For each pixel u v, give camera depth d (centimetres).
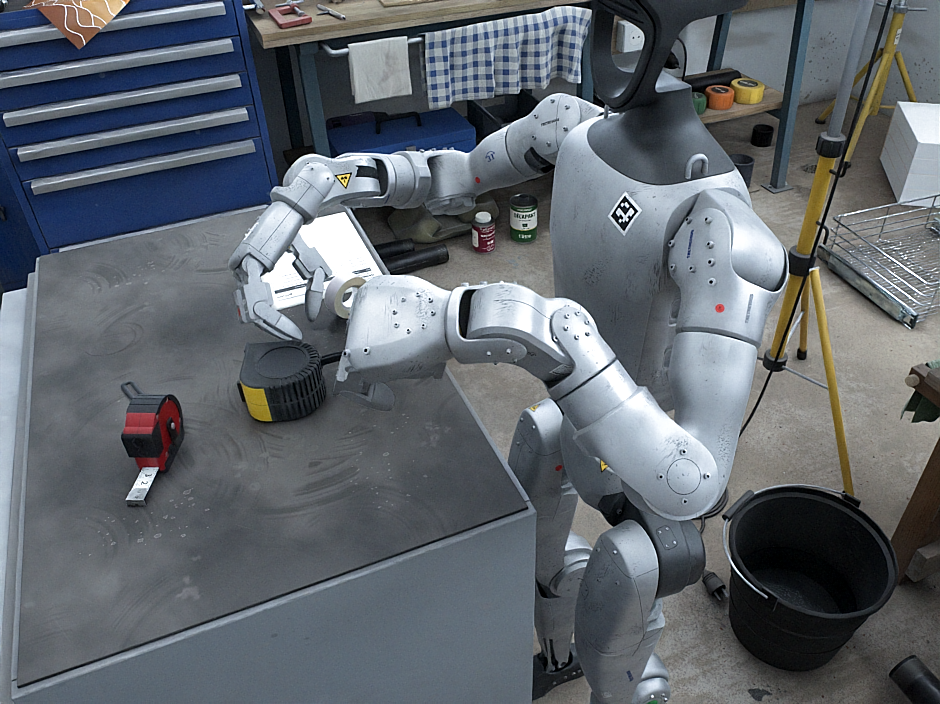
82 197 209.5
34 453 77.2
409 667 76.8
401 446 76.8
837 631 136.1
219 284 100.7
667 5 58.3
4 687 60.1
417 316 59.6
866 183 308.9
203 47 197.4
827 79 373.0
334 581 65.1
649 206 66.5
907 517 155.9
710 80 296.4
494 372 222.1
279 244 79.1
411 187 89.6
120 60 191.4
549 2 220.9
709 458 58.6
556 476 106.6
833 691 145.5
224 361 88.1
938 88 335.2
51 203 207.1
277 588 64.2
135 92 198.9
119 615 62.4
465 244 278.5
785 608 133.1
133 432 71.6
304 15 200.7
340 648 70.3
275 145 284.0
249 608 63.2
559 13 217.5
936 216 286.8
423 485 72.7
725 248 59.6
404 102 294.5
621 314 72.5
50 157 200.6
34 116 190.6
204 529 69.2
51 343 91.6
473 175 92.9
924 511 151.3
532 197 274.2
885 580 139.5
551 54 223.8
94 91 196.0
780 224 284.5
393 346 59.1
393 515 70.0
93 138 199.6
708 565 168.8
